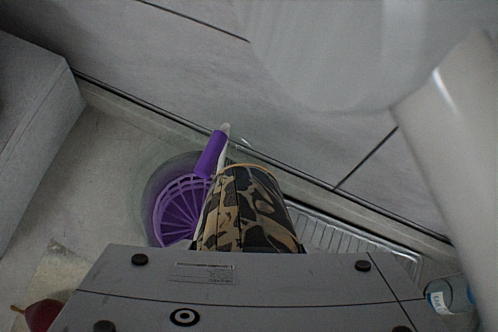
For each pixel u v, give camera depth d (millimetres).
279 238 202
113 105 507
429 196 408
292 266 124
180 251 130
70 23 398
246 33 50
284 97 366
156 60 399
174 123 503
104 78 491
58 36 437
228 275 116
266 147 473
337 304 101
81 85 507
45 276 440
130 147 534
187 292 105
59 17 395
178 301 100
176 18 324
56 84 443
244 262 125
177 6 309
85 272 453
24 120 401
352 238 521
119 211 495
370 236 508
